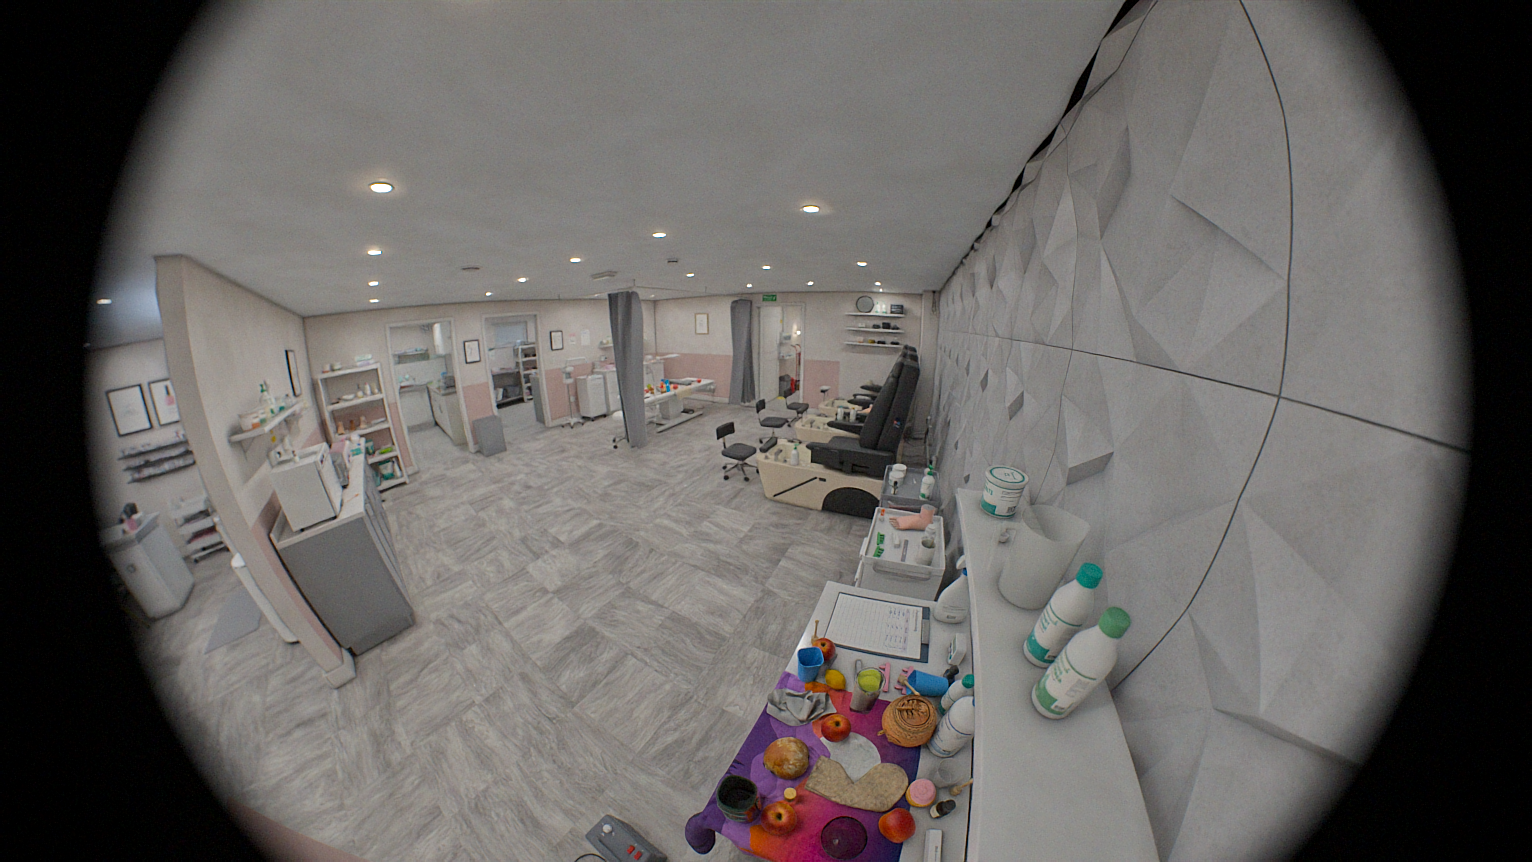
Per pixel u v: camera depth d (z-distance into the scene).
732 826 0.286
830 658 0.697
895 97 0.527
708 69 0.456
